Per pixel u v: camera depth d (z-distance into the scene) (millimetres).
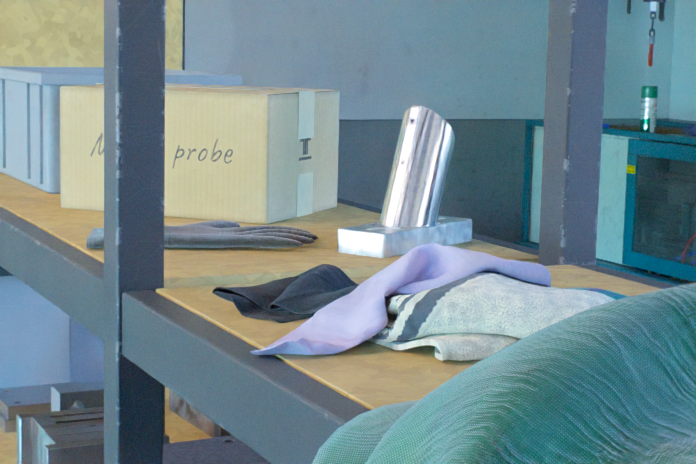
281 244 1490
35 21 2476
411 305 1009
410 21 6452
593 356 638
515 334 1001
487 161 6733
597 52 1435
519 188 6833
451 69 6580
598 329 651
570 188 1443
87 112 1785
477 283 1024
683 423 643
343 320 1057
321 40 6272
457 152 6655
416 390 913
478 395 624
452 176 6660
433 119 1538
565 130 1434
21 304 2653
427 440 644
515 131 6779
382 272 1092
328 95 1847
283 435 922
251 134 1697
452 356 986
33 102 2025
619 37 6970
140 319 1199
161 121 1243
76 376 2826
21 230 1614
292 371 962
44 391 2404
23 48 2473
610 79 6980
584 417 622
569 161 1438
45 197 1935
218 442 1644
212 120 1716
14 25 2461
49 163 1969
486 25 6630
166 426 2366
